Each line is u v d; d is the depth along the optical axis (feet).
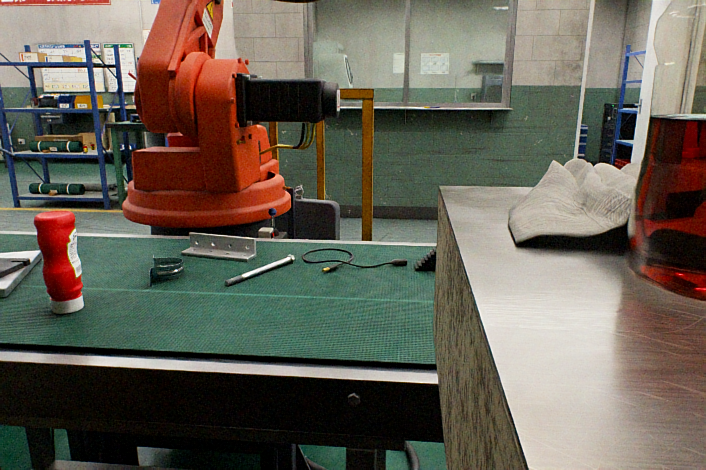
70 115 28.283
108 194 17.570
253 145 4.852
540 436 0.495
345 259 3.611
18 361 2.273
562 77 14.943
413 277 3.265
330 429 2.209
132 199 4.850
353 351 2.337
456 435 1.036
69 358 2.298
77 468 4.680
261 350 2.344
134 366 2.232
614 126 22.670
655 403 0.548
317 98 4.301
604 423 0.515
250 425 2.242
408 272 3.355
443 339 1.429
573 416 0.526
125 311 2.754
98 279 3.220
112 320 2.646
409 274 3.318
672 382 0.587
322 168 6.763
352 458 2.366
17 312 2.739
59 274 2.610
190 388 2.223
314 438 2.358
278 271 3.368
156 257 3.646
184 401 2.243
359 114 15.748
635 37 24.028
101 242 4.002
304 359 2.283
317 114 4.334
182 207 4.604
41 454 4.635
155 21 4.540
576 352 0.654
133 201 4.840
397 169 16.061
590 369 0.614
